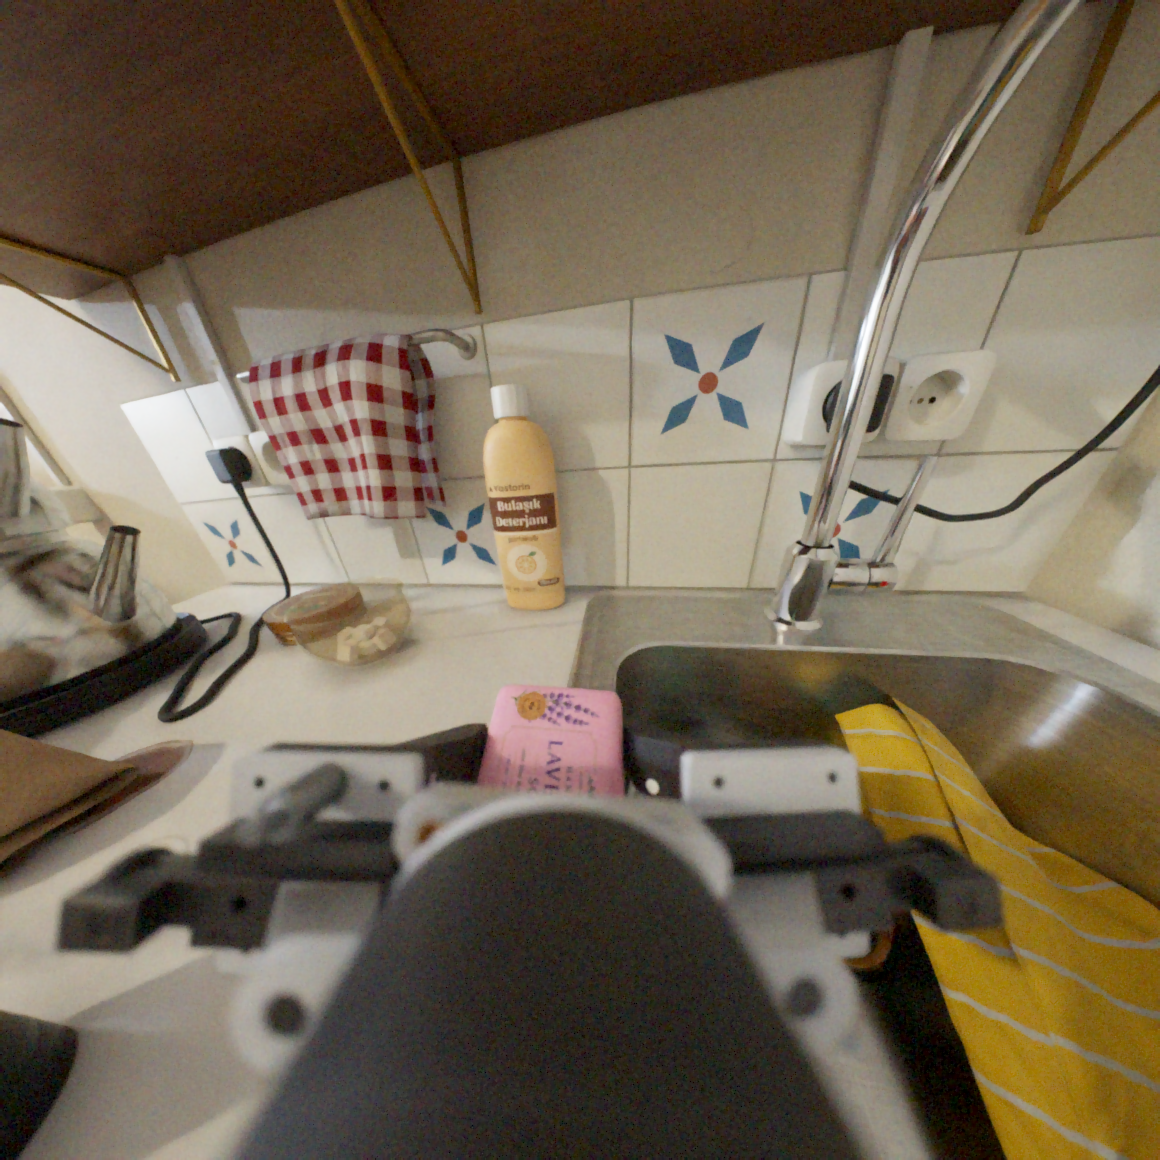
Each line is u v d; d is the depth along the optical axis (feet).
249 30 0.500
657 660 0.981
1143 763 0.593
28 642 0.740
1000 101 0.409
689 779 0.221
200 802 0.582
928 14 0.538
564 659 0.928
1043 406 0.805
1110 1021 0.437
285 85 0.587
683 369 0.934
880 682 0.872
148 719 0.802
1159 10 0.511
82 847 0.513
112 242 0.918
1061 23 0.345
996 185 0.655
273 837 0.169
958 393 0.769
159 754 0.692
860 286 0.758
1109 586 0.873
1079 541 0.939
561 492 1.187
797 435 0.885
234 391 1.213
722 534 1.148
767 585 1.207
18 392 1.450
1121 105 0.569
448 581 1.486
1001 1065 0.447
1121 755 0.623
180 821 0.550
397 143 0.736
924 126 0.637
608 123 0.727
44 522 0.803
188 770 0.650
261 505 1.481
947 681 0.832
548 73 0.616
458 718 0.747
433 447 1.064
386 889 0.175
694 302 0.854
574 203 0.809
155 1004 0.347
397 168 0.805
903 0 0.519
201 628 1.155
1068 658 0.741
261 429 1.288
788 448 0.979
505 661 0.939
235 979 0.366
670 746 0.353
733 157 0.717
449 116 0.685
